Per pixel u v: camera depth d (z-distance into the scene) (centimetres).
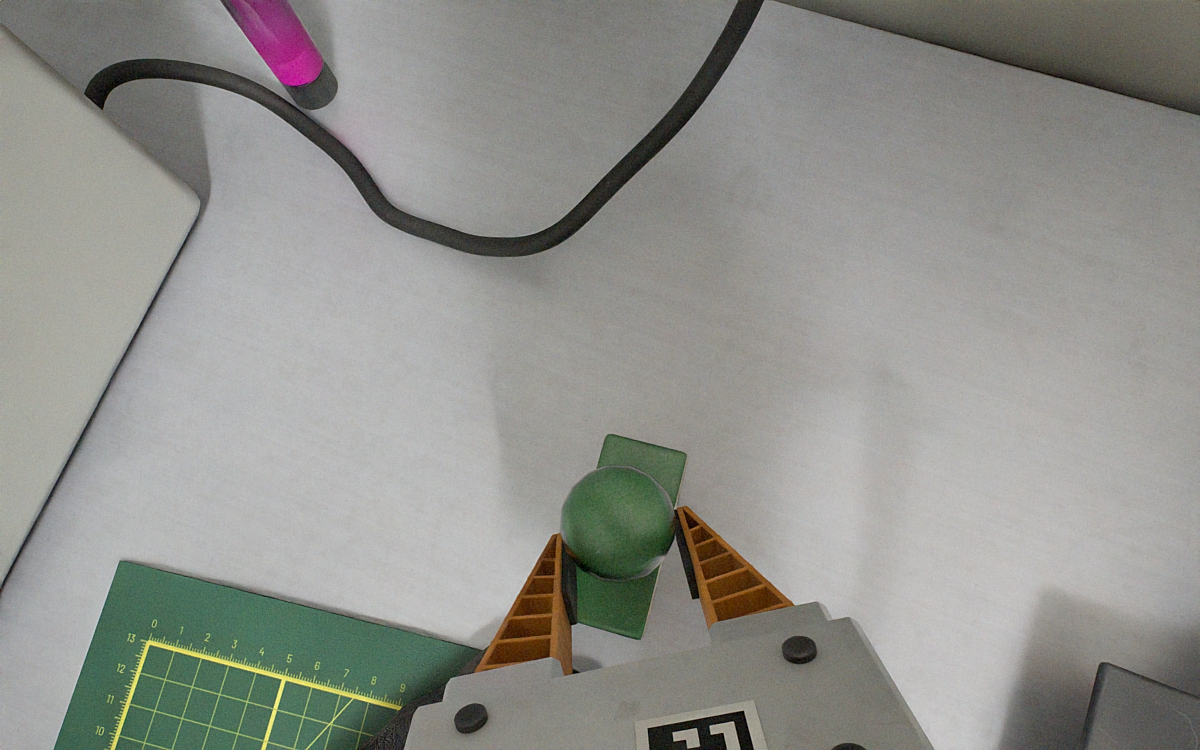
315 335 29.1
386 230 29.9
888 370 27.2
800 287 28.1
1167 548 25.1
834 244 28.4
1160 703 21.4
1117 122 28.7
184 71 29.5
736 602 17.9
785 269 28.3
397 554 27.0
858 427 26.8
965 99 29.4
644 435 27.3
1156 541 25.2
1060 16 27.7
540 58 31.2
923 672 24.8
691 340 28.0
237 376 29.0
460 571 26.7
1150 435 26.0
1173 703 21.4
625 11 31.4
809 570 25.8
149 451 28.5
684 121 24.8
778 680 13.6
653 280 28.6
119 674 26.5
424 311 29.0
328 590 26.9
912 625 25.2
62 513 28.2
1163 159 28.2
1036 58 29.8
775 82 30.1
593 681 14.6
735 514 26.4
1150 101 29.6
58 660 27.0
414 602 26.5
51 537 28.1
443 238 28.9
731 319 28.0
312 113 31.4
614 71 30.8
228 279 29.9
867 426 26.8
